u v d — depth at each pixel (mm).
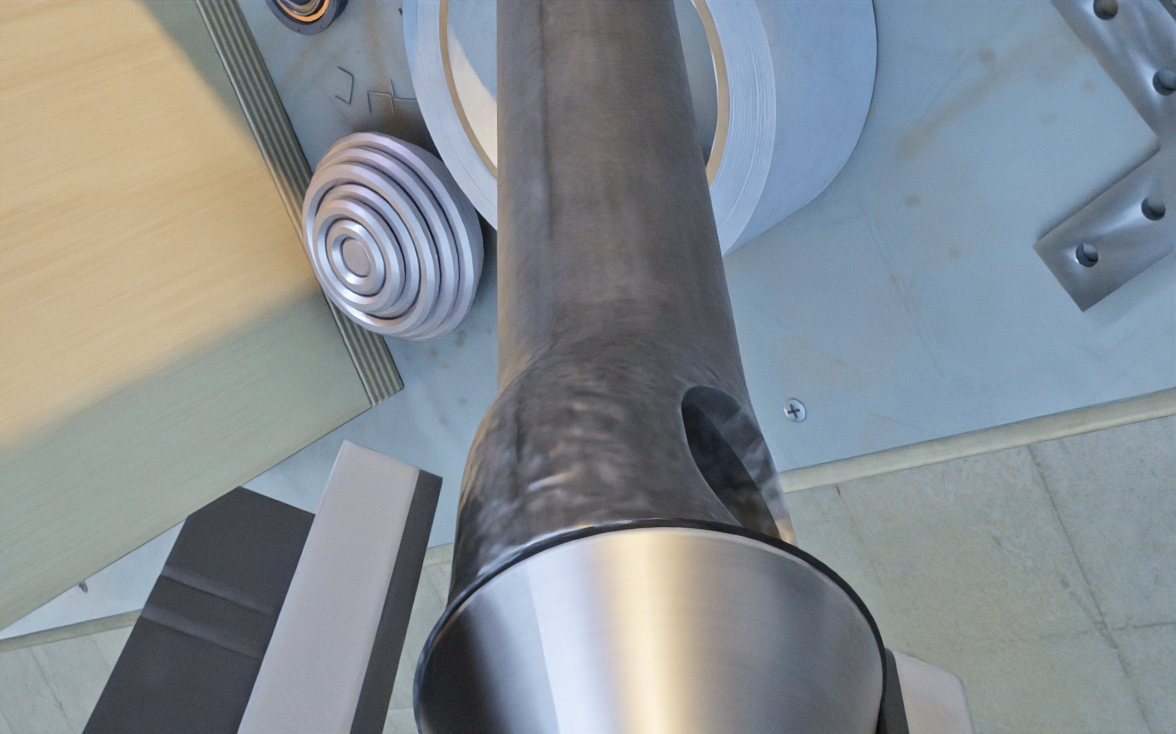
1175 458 1337
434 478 110
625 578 97
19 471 474
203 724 89
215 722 89
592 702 94
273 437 533
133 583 736
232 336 528
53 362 486
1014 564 1471
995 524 1466
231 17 544
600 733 92
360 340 562
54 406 484
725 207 402
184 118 526
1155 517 1369
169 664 92
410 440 582
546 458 105
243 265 534
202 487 514
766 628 97
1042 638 1484
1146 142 382
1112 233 390
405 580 99
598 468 104
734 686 94
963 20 397
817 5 391
